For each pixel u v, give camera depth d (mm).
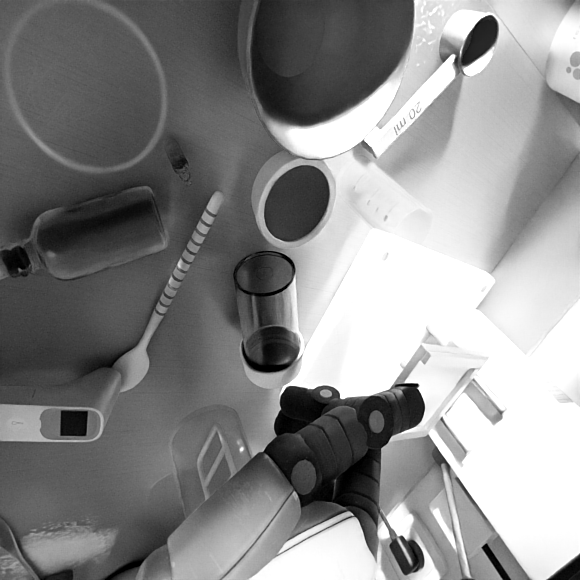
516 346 510
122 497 451
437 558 571
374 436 197
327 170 295
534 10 328
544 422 398
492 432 437
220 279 337
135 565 558
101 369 323
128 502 462
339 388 492
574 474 374
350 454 189
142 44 219
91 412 294
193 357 376
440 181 394
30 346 292
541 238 500
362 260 389
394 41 230
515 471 414
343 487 194
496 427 434
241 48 201
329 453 183
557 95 401
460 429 466
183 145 260
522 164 440
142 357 337
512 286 522
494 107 370
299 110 260
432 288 459
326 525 167
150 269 301
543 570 385
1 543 395
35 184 234
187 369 381
